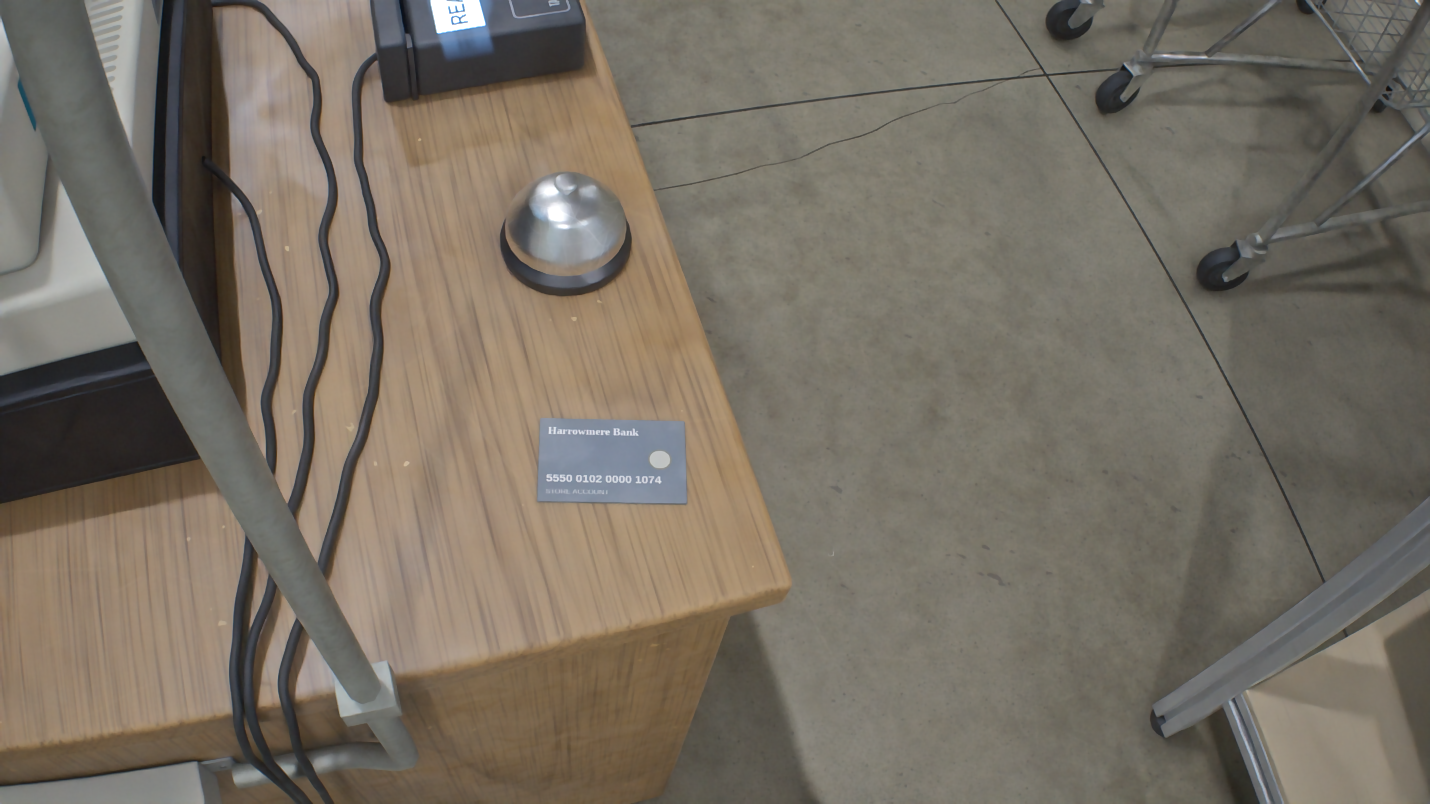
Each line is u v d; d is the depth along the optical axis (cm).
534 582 61.8
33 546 59.0
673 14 197.6
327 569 60.8
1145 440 161.5
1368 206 196.0
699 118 184.7
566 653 61.8
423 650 59.1
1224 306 176.8
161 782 65.8
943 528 151.0
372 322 68.6
